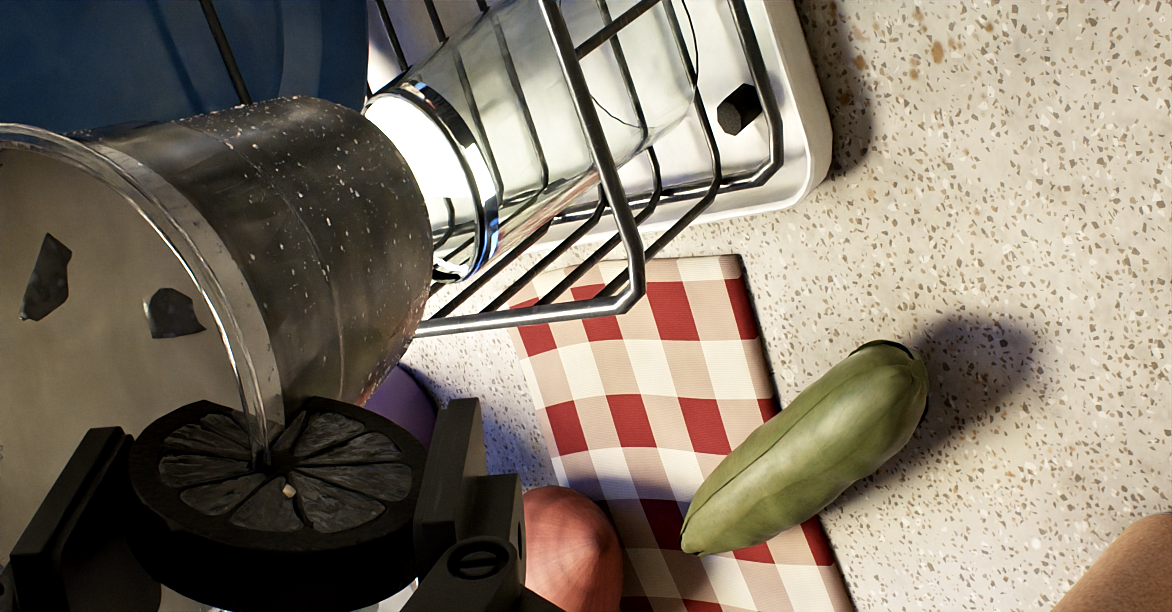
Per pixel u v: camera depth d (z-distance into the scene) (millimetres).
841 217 542
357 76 626
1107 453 507
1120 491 509
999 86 477
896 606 604
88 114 570
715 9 536
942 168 504
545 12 449
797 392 592
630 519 693
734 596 667
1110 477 510
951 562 575
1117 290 479
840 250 548
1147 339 479
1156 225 461
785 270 570
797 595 637
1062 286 492
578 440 695
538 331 681
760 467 567
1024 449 529
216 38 576
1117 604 459
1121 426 499
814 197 546
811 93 516
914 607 598
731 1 508
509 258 594
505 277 686
